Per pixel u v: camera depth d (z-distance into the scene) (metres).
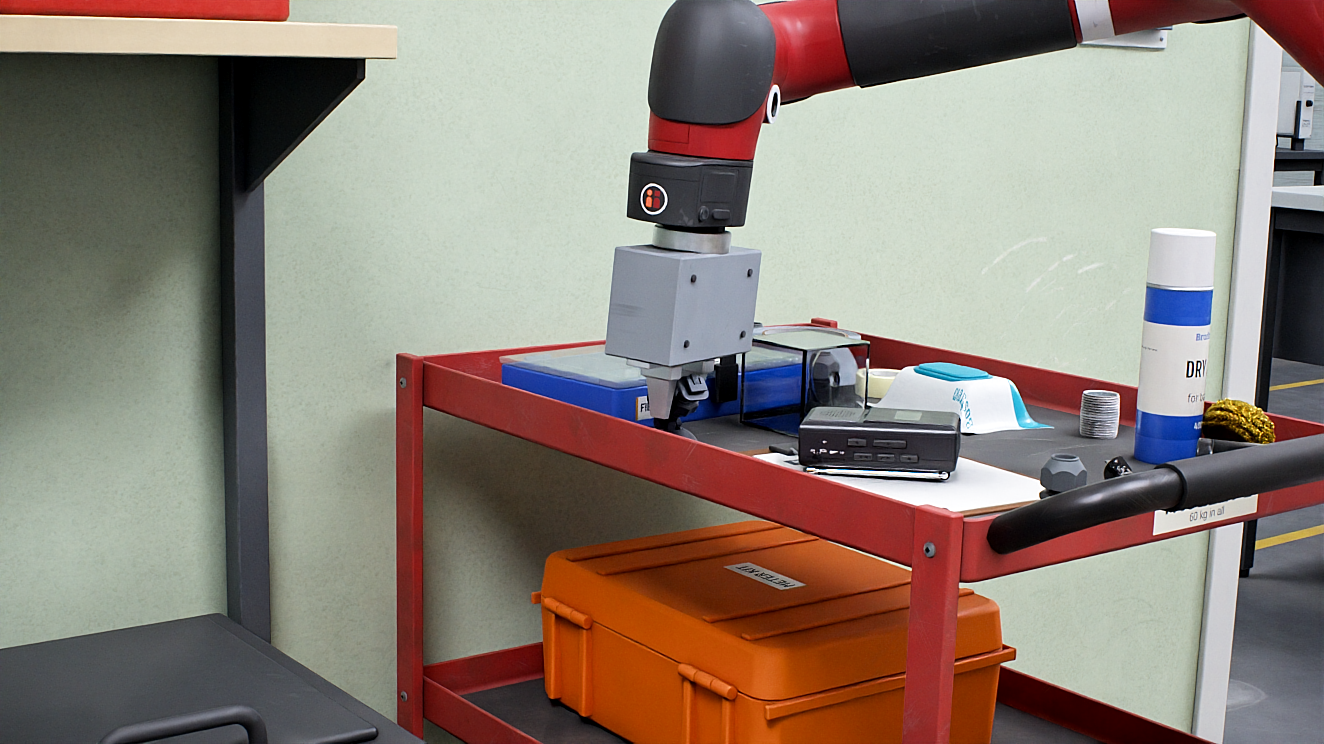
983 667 1.563
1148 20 1.395
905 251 2.063
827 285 1.997
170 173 1.514
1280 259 3.935
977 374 1.576
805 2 1.471
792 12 1.467
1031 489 1.322
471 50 1.673
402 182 1.652
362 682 1.712
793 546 1.746
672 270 1.333
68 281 1.475
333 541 1.668
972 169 2.109
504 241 1.730
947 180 2.086
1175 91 2.319
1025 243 2.187
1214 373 2.470
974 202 2.120
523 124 1.721
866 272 2.031
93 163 1.471
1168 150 2.329
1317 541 4.351
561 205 1.763
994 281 2.163
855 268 2.019
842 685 1.469
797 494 1.219
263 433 1.569
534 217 1.746
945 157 2.078
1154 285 1.416
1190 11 1.376
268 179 1.570
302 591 1.657
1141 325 2.352
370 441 1.675
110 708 1.300
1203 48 2.341
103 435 1.515
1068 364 2.273
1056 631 2.347
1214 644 2.557
